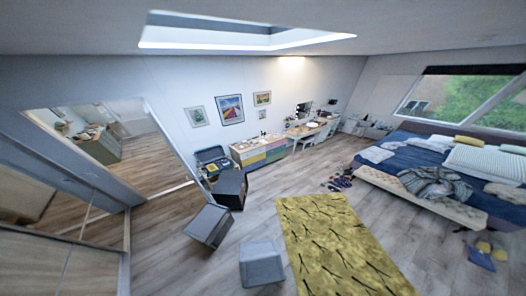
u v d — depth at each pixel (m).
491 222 1.821
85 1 0.346
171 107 1.867
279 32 1.330
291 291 1.465
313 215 2.186
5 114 1.212
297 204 2.369
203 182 2.932
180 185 2.877
